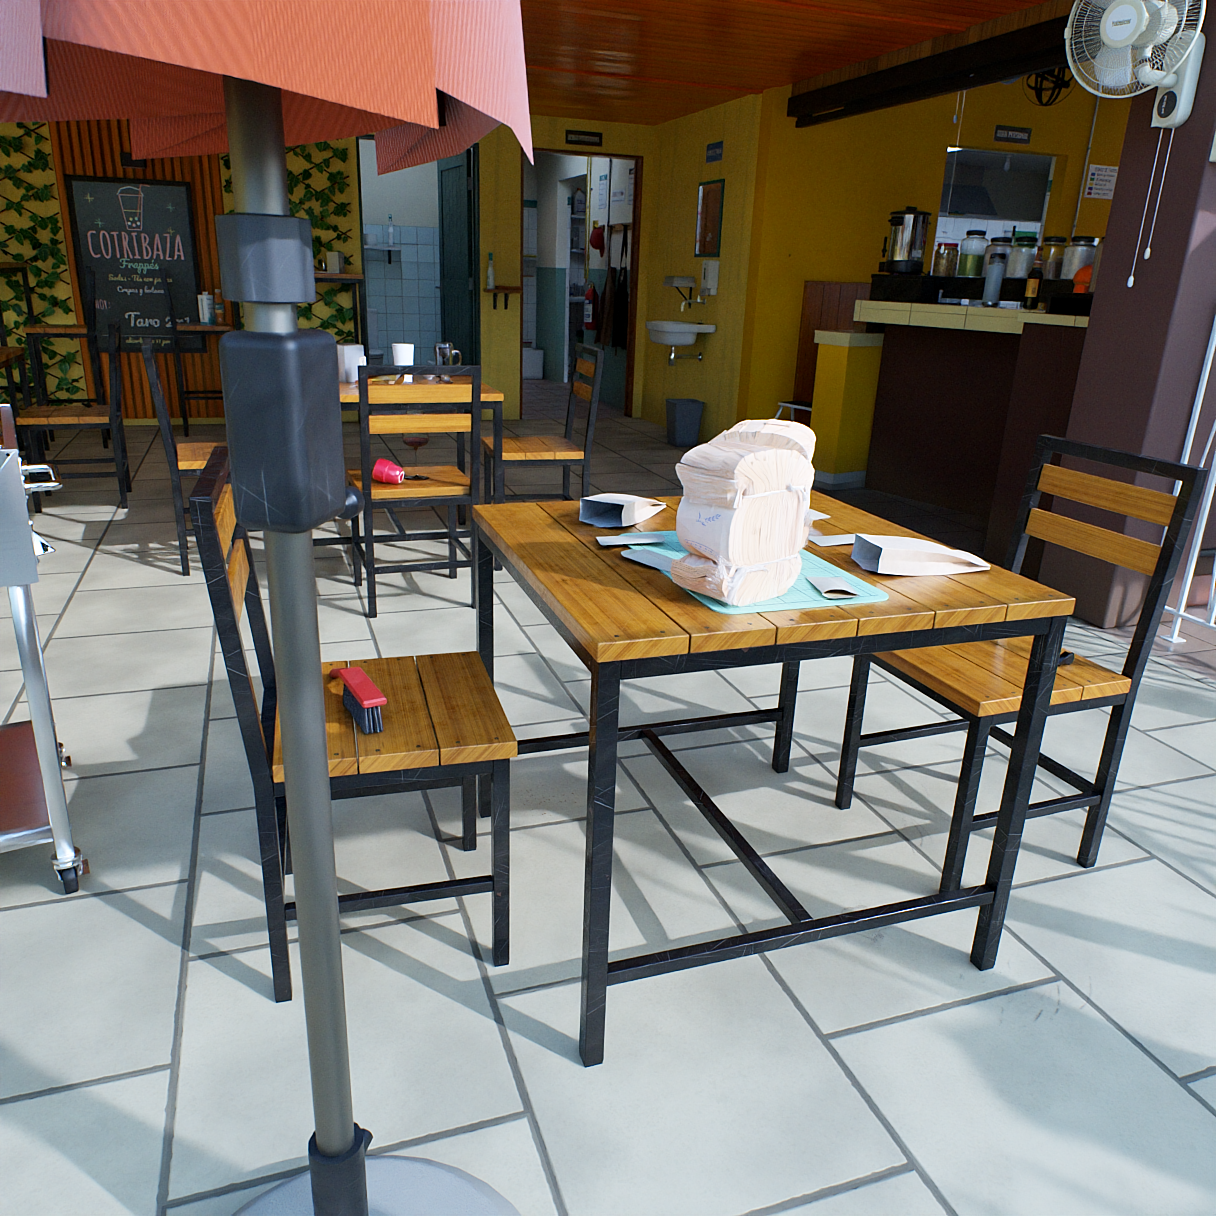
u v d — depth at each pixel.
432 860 2.019
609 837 1.373
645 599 1.436
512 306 7.633
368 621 3.350
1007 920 1.896
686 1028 1.594
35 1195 1.272
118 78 0.750
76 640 3.093
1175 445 3.352
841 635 1.386
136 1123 1.383
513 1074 1.491
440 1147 1.363
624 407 8.373
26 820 1.804
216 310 6.492
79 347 6.745
